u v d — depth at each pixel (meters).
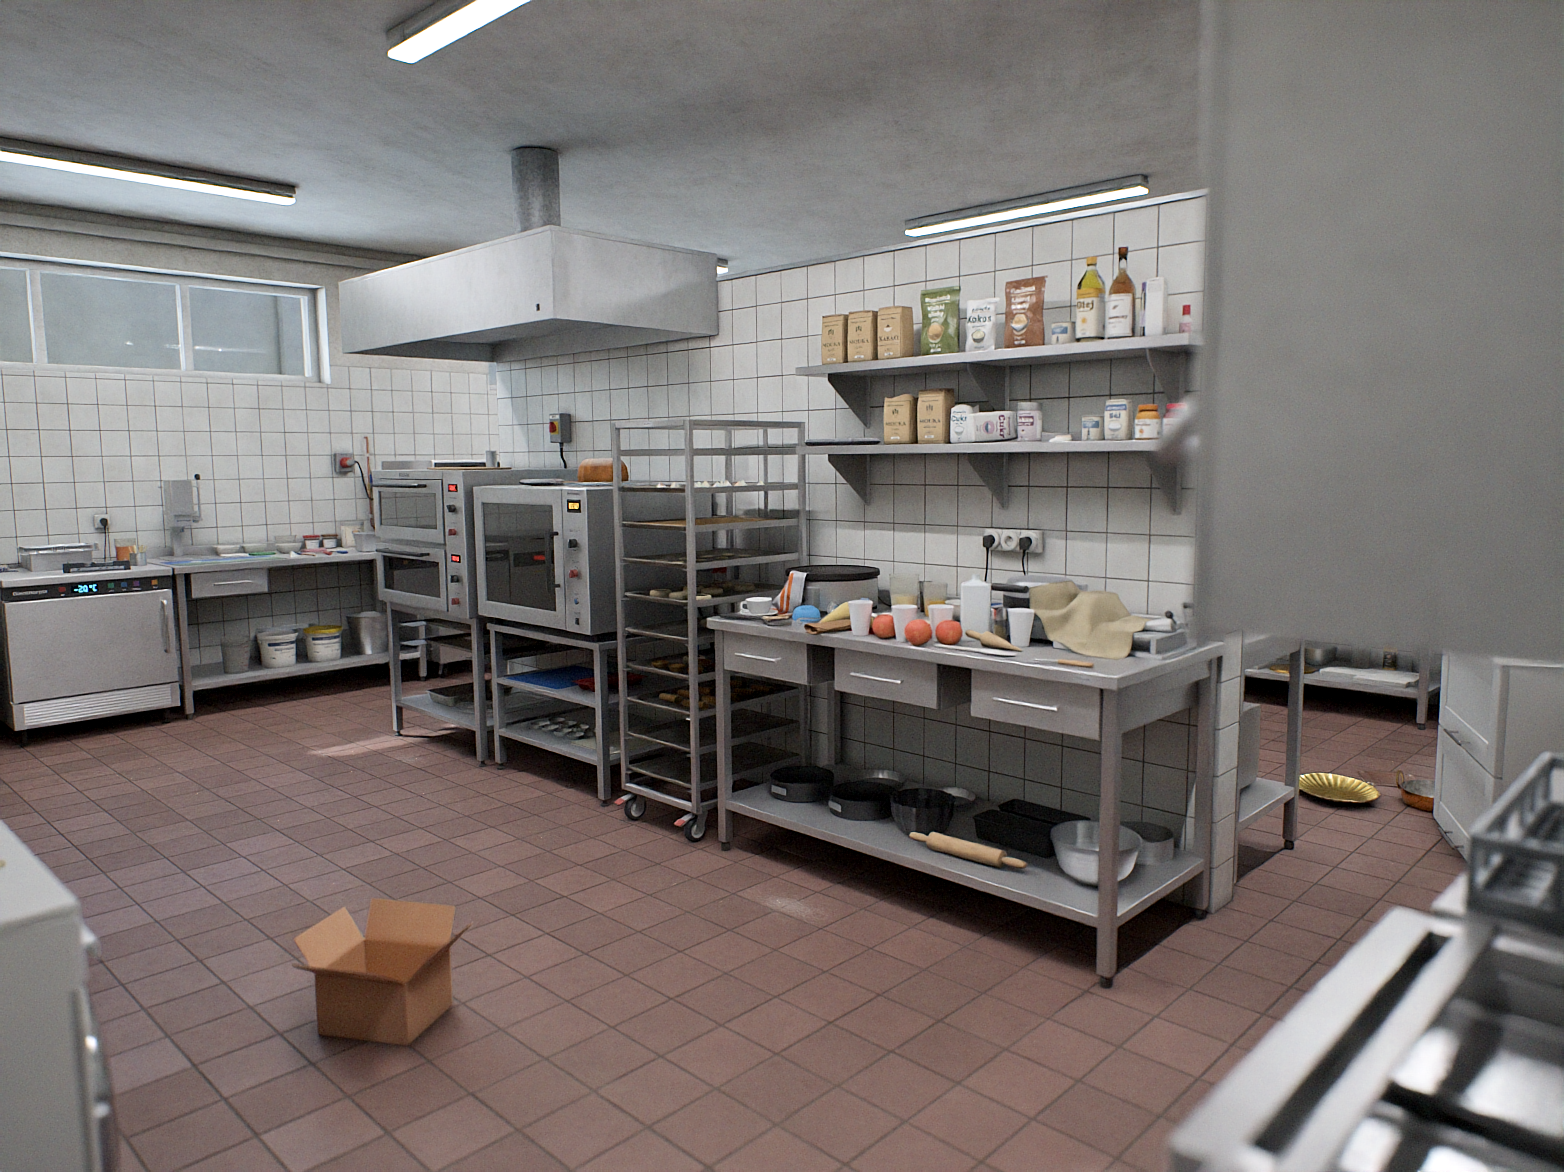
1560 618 0.708
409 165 5.312
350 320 5.365
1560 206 0.689
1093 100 4.427
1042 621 3.292
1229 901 3.534
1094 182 5.760
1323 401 0.797
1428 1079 1.159
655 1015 2.846
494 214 6.388
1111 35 3.742
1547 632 0.714
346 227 6.707
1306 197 0.793
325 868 3.894
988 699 3.147
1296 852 3.968
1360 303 0.774
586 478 4.677
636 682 4.880
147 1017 2.858
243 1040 2.740
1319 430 0.801
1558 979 1.258
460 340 5.780
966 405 3.742
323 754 5.416
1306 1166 0.880
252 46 3.774
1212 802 3.409
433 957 2.734
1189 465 3.366
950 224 6.426
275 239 6.974
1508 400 0.717
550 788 4.818
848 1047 2.684
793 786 3.956
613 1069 2.596
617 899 3.598
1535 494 0.712
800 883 3.719
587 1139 2.330
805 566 4.244
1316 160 0.786
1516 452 0.717
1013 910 3.483
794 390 4.500
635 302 4.447
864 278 4.192
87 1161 1.540
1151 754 3.538
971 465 3.680
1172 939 3.265
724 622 3.876
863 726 4.398
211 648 6.866
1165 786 3.514
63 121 4.583
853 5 3.475
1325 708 6.200
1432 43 0.730
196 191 5.785
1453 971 1.207
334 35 3.683
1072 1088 2.502
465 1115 2.419
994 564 3.894
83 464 6.293
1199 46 3.850
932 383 4.013
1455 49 0.721
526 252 4.256
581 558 4.420
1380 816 4.352
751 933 3.332
